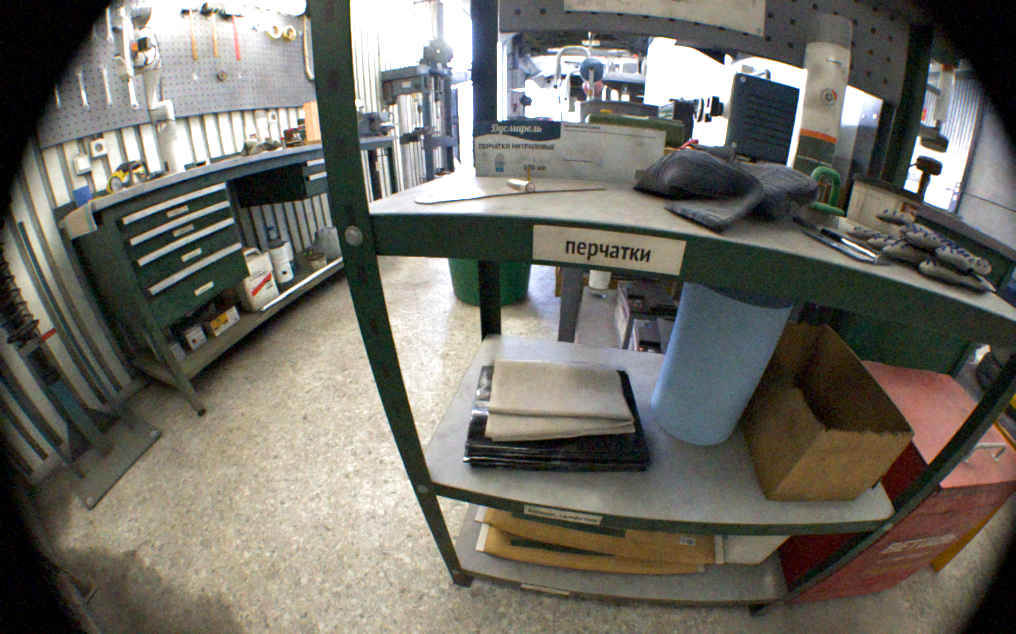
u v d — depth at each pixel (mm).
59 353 720
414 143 3555
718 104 534
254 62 1366
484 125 364
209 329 1224
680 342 439
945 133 3175
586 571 609
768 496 375
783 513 358
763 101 470
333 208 232
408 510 840
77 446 731
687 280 213
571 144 364
